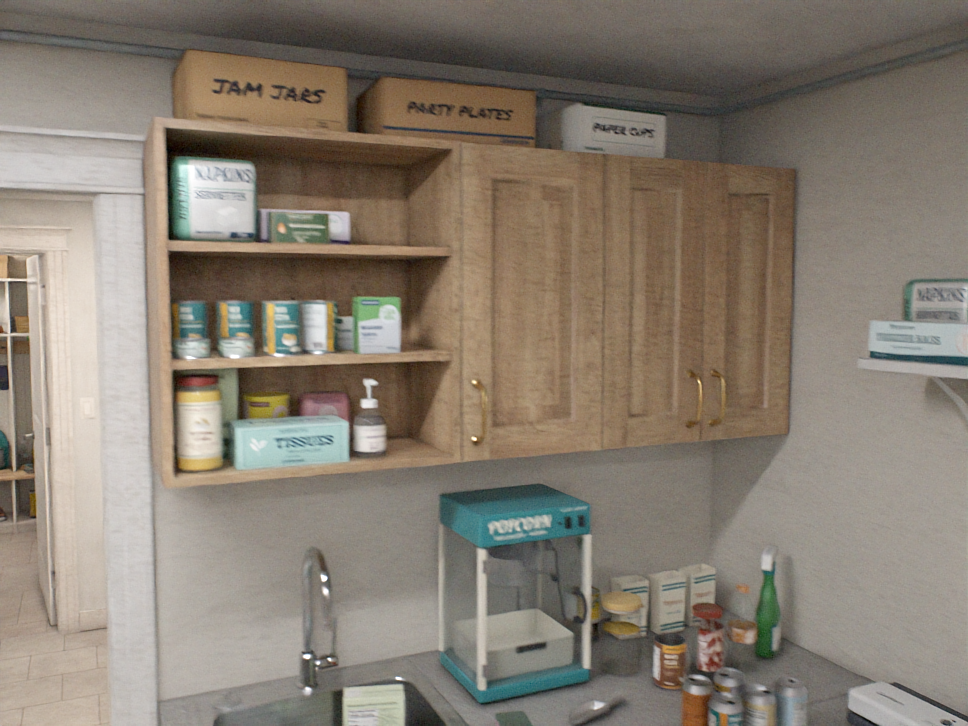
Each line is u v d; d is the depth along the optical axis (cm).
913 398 199.1
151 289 181.0
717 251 219.1
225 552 204.8
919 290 180.7
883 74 203.7
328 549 215.3
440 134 189.3
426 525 225.9
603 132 207.3
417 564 225.6
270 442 178.2
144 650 197.1
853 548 216.0
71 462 465.8
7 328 666.2
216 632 205.2
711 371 220.6
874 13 178.9
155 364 177.4
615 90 240.6
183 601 201.6
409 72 215.5
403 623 225.1
